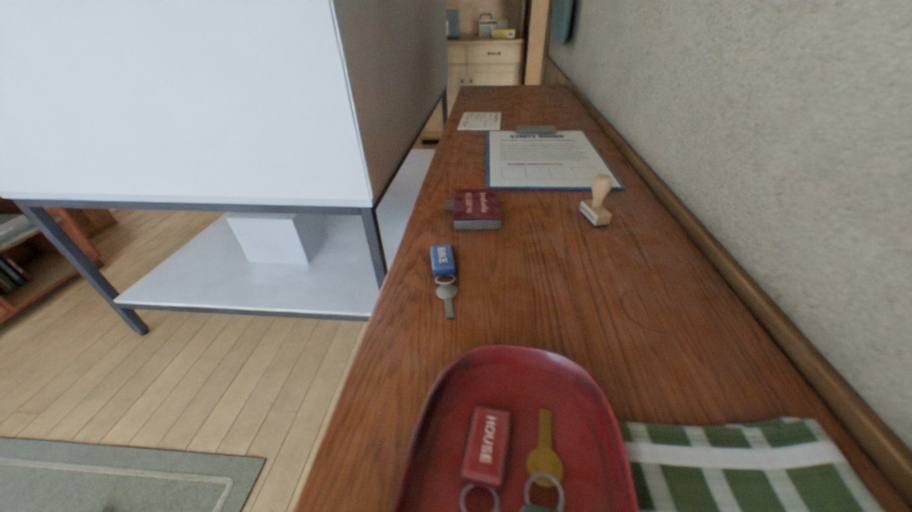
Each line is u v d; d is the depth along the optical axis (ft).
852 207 0.901
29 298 5.498
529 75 9.605
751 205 1.247
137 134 3.086
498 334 1.115
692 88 1.638
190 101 2.857
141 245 7.149
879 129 0.844
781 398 0.917
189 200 3.506
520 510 0.685
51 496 3.470
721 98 1.429
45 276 5.945
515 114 3.210
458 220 1.591
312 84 2.686
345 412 0.915
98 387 4.482
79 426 4.068
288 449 3.802
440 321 1.166
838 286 0.930
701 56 1.575
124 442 3.906
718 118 1.444
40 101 2.978
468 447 0.775
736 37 1.351
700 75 1.578
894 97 0.814
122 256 6.847
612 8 2.788
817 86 1.008
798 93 1.070
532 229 1.614
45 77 2.845
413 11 4.579
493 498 0.730
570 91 3.934
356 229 6.024
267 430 3.978
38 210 3.896
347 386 0.977
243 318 5.411
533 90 4.018
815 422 0.805
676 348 1.054
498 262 1.419
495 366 0.982
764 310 1.129
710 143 1.491
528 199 1.854
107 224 7.727
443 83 7.370
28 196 3.668
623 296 1.236
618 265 1.384
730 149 1.366
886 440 0.785
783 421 0.825
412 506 0.720
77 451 3.818
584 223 1.646
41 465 3.708
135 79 2.788
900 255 0.793
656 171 1.967
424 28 5.292
